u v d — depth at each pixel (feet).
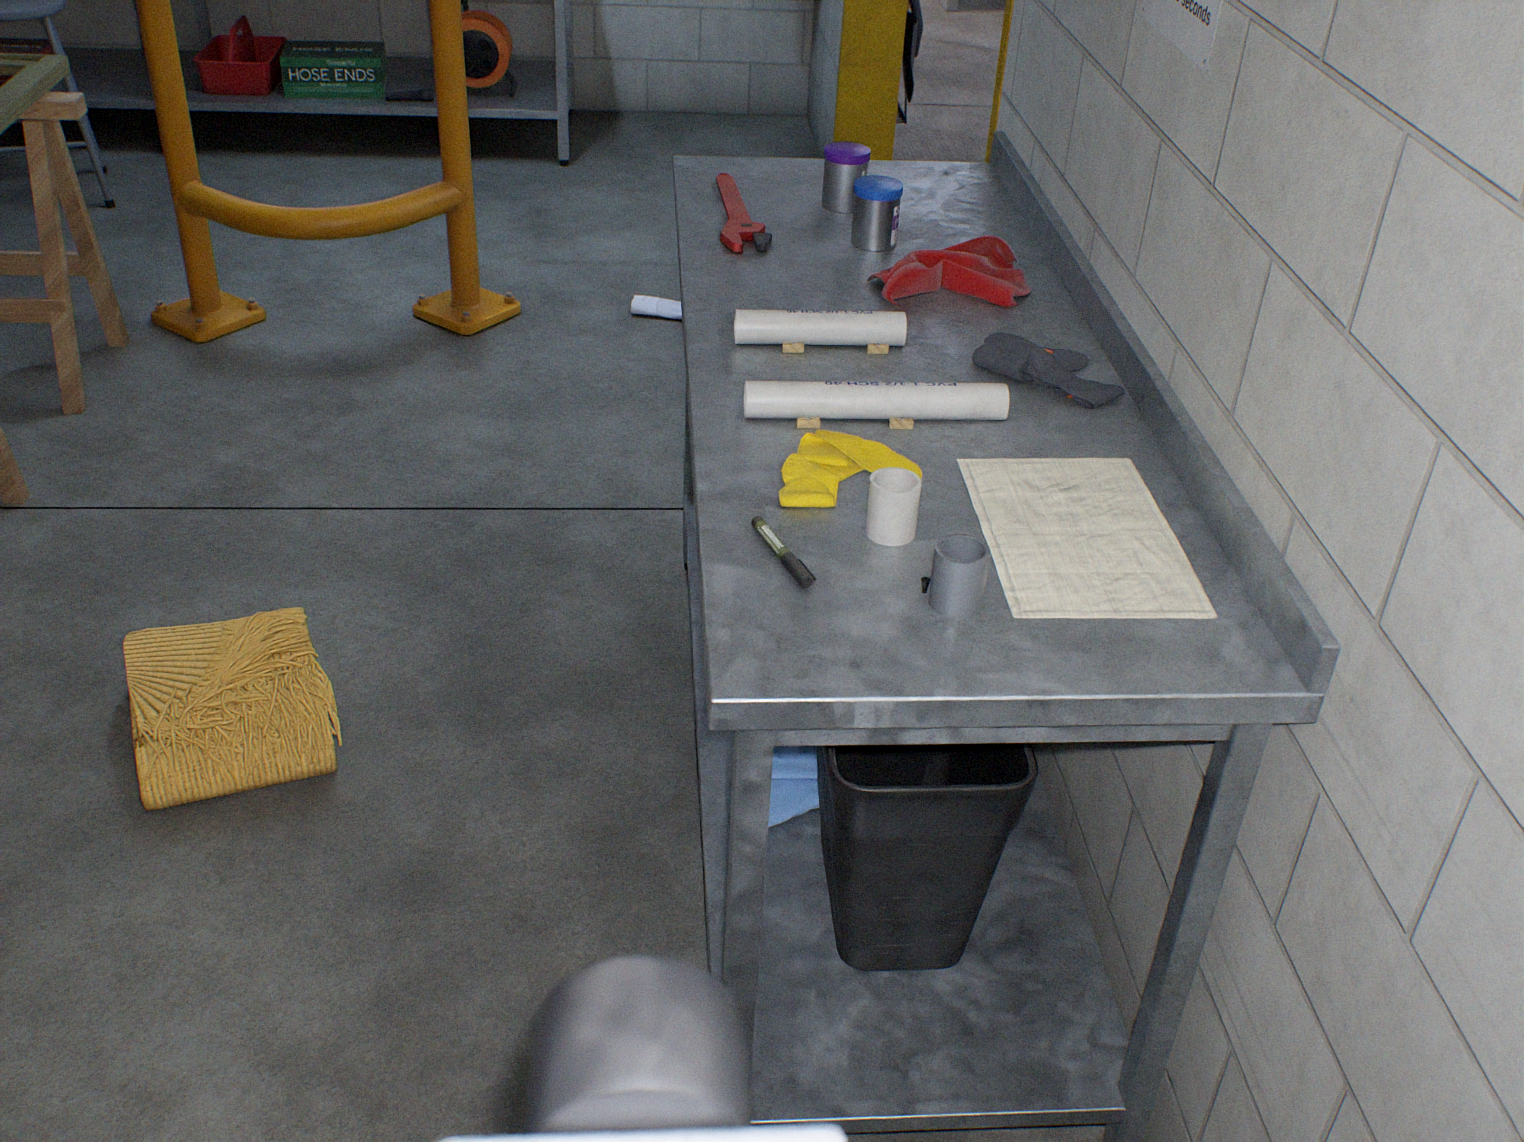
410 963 7.466
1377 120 4.520
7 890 7.740
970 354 6.875
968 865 6.272
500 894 7.881
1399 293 4.392
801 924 6.947
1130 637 5.070
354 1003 7.244
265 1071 6.896
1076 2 7.596
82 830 8.125
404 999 7.278
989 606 5.183
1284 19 5.166
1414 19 4.305
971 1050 6.396
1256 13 5.398
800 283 7.468
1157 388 6.246
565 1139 1.614
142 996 7.217
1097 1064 6.367
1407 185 4.345
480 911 7.775
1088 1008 6.617
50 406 12.047
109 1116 6.660
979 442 6.172
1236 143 5.580
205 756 8.179
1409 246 4.335
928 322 7.150
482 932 7.657
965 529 5.598
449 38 12.402
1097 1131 6.846
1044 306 7.377
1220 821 5.274
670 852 8.200
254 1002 7.220
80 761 8.580
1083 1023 6.546
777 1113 6.087
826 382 6.220
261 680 8.550
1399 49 4.389
